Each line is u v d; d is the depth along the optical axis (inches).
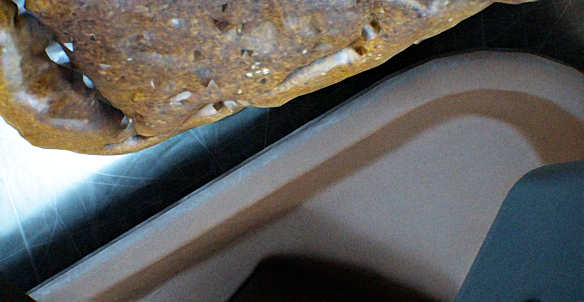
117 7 8.71
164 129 9.71
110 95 9.46
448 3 9.19
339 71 9.54
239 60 9.21
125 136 9.84
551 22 13.13
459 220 13.84
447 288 14.19
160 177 13.61
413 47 13.16
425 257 14.01
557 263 2.79
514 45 13.21
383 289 14.14
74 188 13.61
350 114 12.46
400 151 13.44
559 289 2.74
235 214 12.91
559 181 2.98
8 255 13.90
